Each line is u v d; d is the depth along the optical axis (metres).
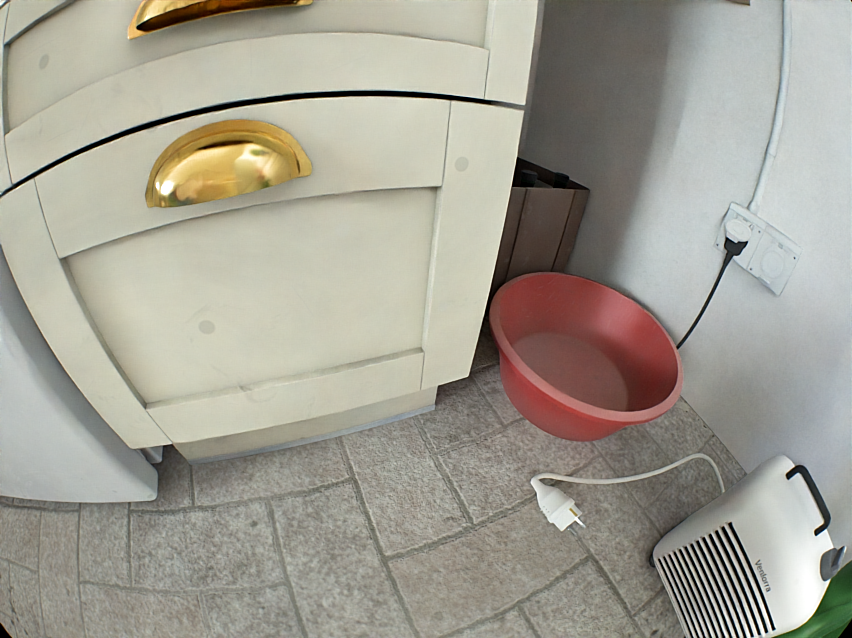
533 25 0.154
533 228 0.597
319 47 0.128
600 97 0.567
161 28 0.080
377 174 0.189
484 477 0.413
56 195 0.095
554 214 0.598
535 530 0.348
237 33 0.109
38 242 0.099
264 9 0.106
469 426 0.482
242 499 0.344
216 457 0.375
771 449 0.319
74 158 0.092
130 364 0.190
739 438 0.394
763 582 0.103
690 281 0.492
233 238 0.181
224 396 0.242
